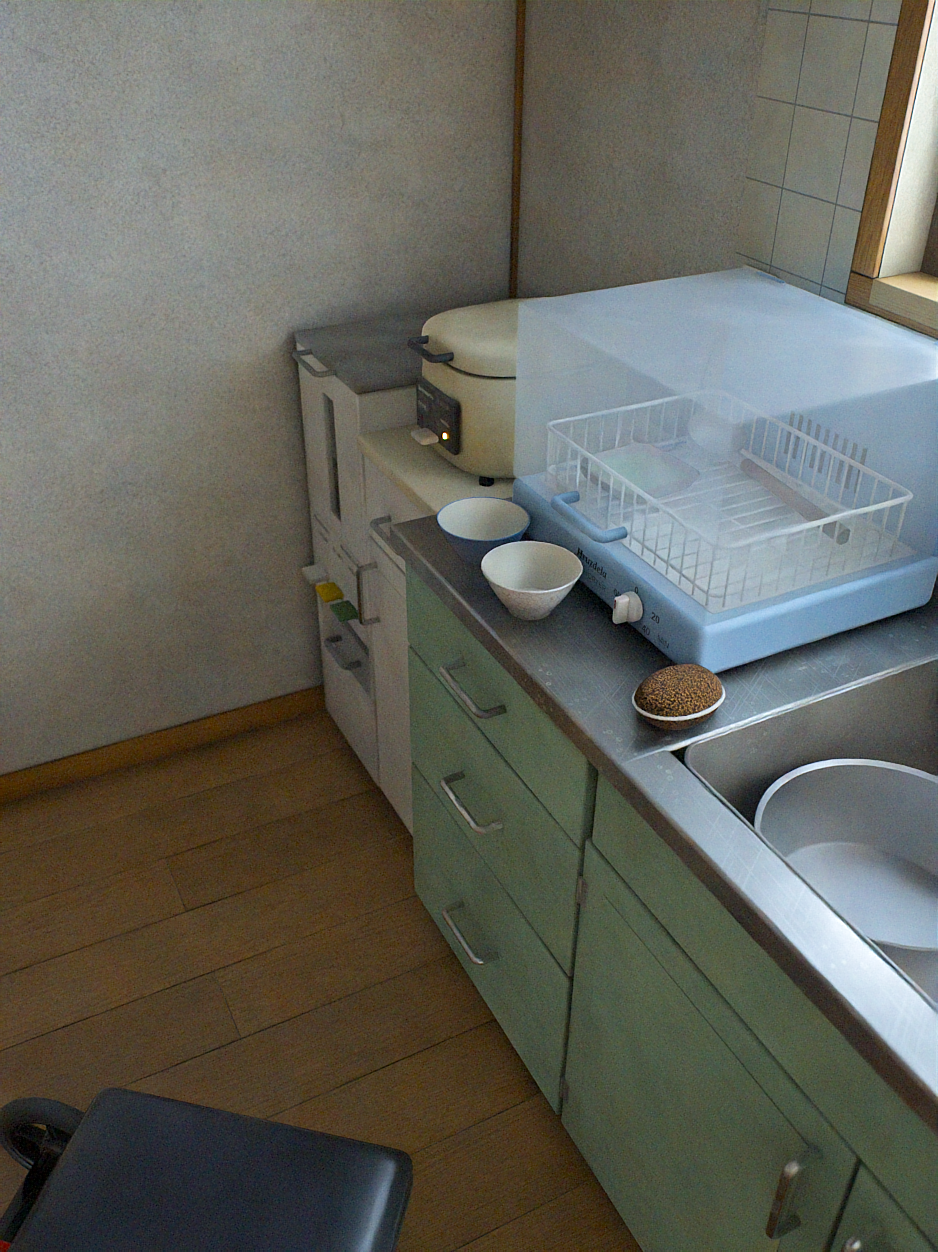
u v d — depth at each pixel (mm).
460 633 1480
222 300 1995
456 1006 1887
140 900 2079
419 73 1957
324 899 2084
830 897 1231
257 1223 1061
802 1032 994
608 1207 1600
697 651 1221
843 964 925
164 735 2396
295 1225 1060
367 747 2312
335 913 2056
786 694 1237
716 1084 1157
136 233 1872
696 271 1736
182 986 1917
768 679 1260
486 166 2100
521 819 1452
